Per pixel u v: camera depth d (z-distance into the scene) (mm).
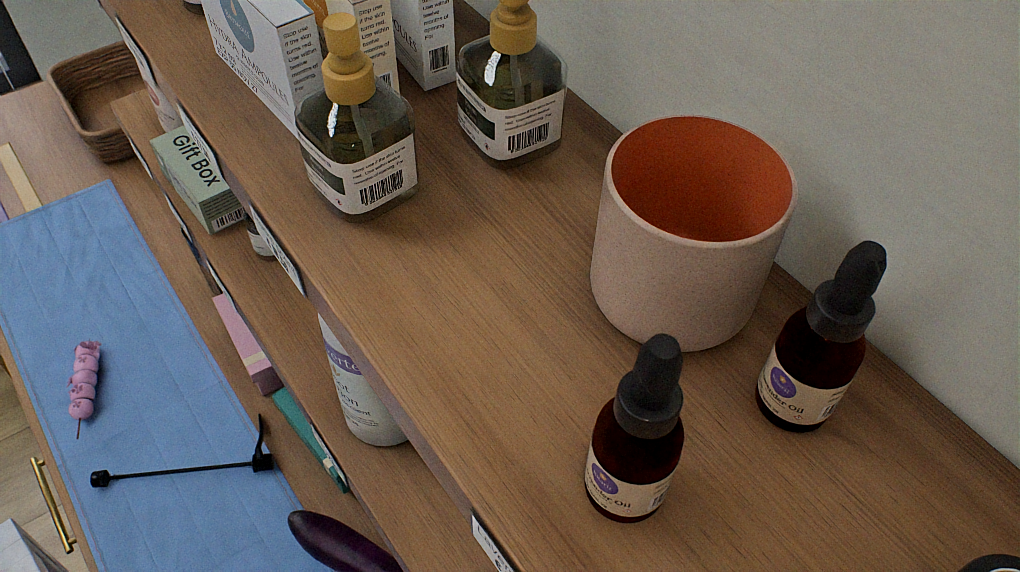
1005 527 336
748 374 381
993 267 323
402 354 385
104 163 1325
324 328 562
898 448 358
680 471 350
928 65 308
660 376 266
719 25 387
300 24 421
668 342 265
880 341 392
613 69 469
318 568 922
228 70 515
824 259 399
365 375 405
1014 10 273
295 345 725
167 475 988
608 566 324
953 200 325
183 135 827
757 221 388
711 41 396
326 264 418
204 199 772
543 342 390
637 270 349
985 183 310
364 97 395
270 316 744
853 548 330
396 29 506
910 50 311
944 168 322
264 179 455
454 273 416
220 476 989
